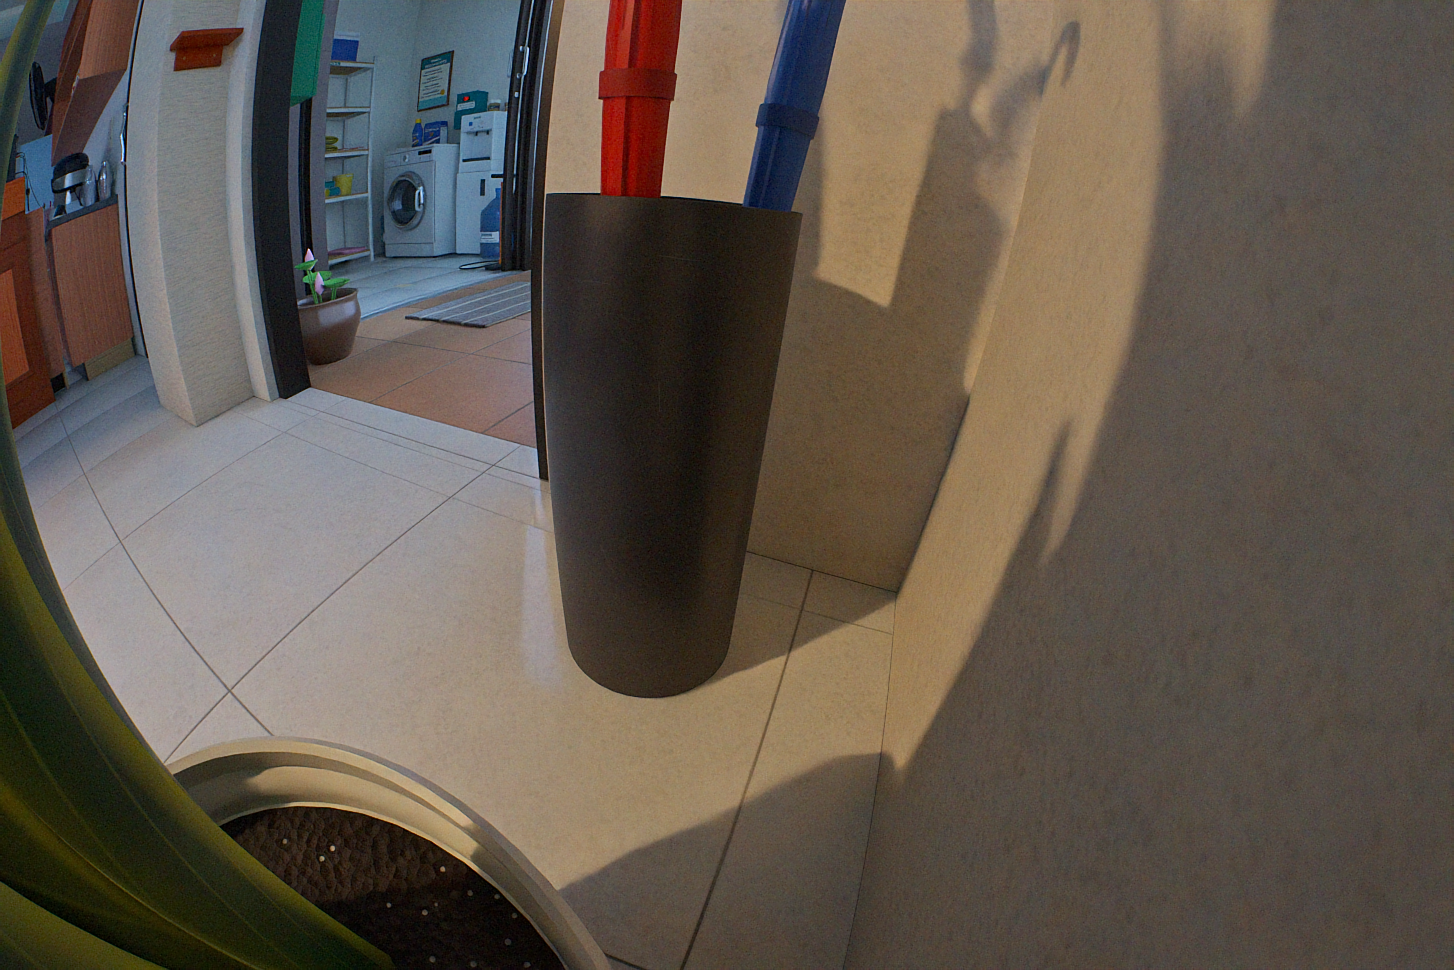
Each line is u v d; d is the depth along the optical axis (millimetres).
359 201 3013
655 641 484
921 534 672
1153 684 136
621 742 487
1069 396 276
